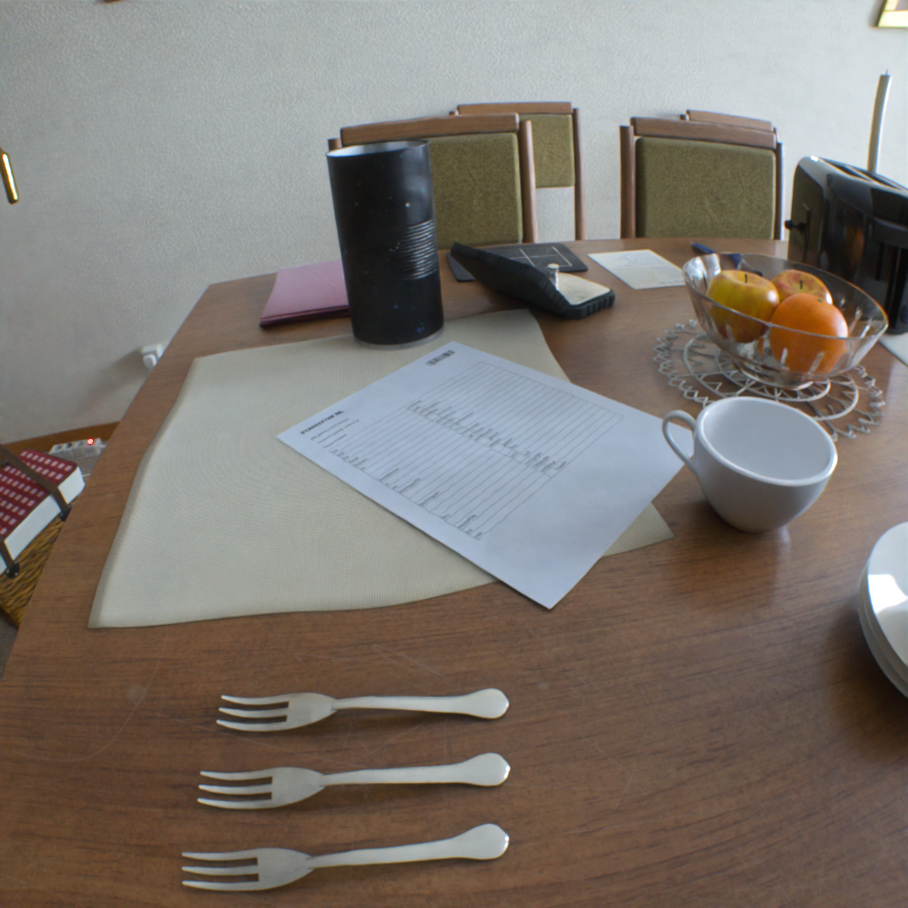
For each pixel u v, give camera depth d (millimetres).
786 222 697
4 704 270
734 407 377
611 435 452
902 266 545
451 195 1022
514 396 506
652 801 229
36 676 290
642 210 1006
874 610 251
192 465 457
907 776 205
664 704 269
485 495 405
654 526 369
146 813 228
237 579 355
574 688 283
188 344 660
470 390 519
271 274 843
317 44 1310
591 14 1318
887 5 1272
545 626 315
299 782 240
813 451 349
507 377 533
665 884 195
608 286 710
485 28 1336
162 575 360
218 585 351
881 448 417
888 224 511
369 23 1292
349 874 211
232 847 219
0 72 1146
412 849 214
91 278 1605
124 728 268
